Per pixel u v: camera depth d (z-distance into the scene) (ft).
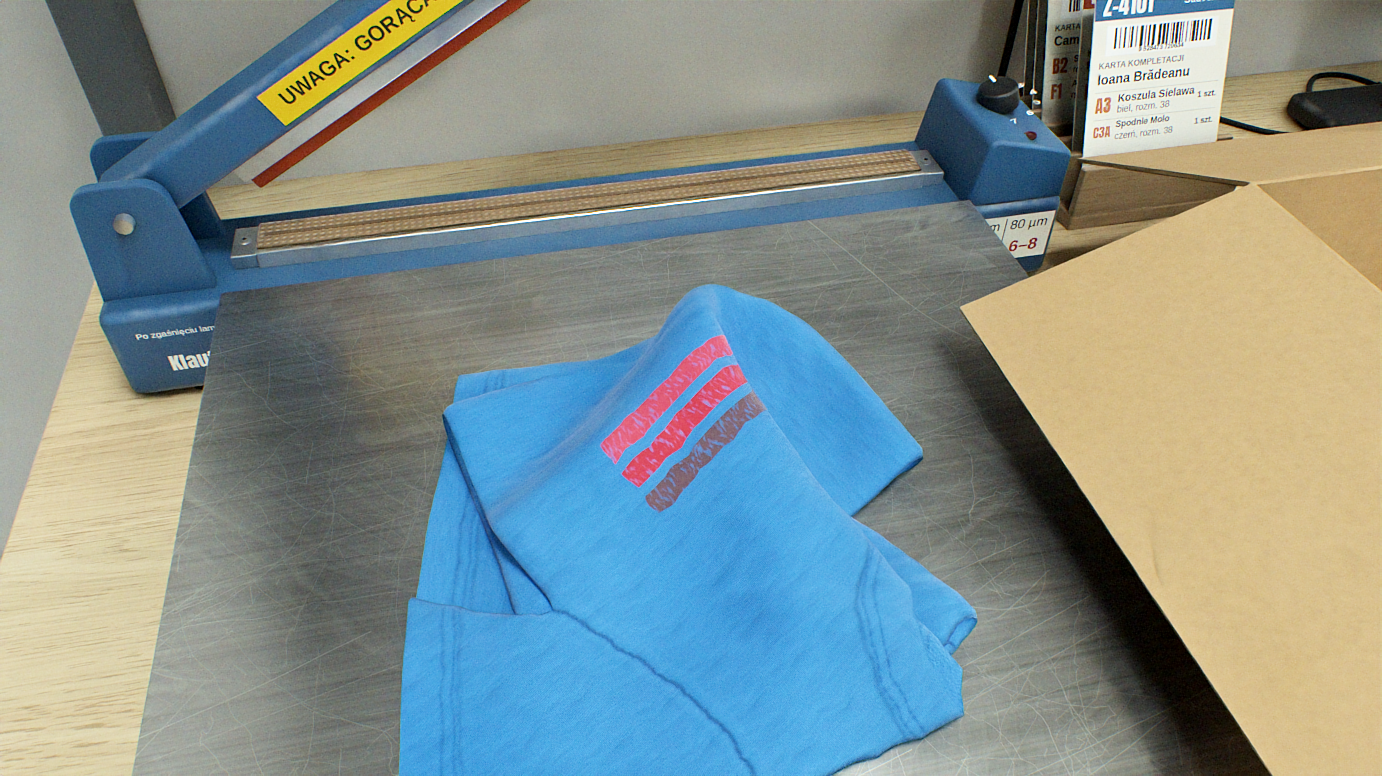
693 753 1.160
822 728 1.182
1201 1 2.283
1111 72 2.303
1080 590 1.364
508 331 1.758
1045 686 1.259
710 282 1.861
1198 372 1.414
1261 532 1.239
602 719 1.191
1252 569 1.214
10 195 2.515
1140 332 1.492
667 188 2.085
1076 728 1.218
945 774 1.176
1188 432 1.360
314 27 1.729
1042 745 1.202
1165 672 1.273
